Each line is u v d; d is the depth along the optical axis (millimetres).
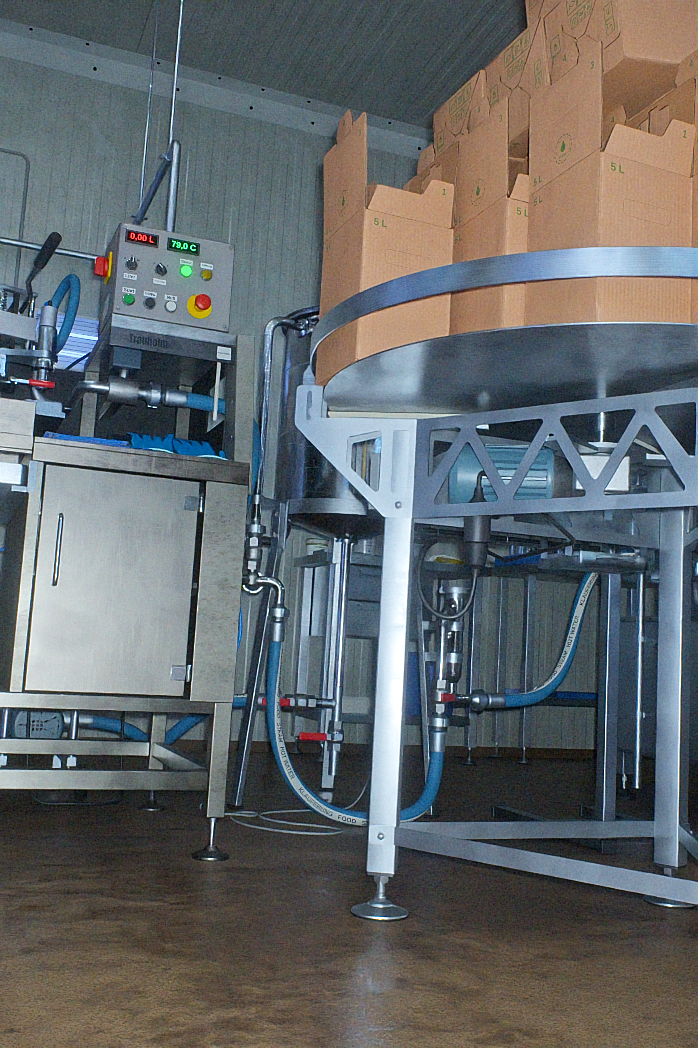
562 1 1662
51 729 2880
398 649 1843
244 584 2935
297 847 2387
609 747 2861
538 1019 1319
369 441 2981
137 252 2483
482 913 1859
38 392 2768
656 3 1574
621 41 1542
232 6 4257
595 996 1425
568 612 5240
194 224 4714
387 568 1865
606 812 2837
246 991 1363
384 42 4451
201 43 4508
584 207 1466
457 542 5046
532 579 4798
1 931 1575
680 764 2034
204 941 1583
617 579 2926
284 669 4662
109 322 2467
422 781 3813
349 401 1897
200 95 4782
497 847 1671
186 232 4694
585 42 1618
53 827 2464
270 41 4474
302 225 4910
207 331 2523
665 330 1404
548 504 1702
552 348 1512
